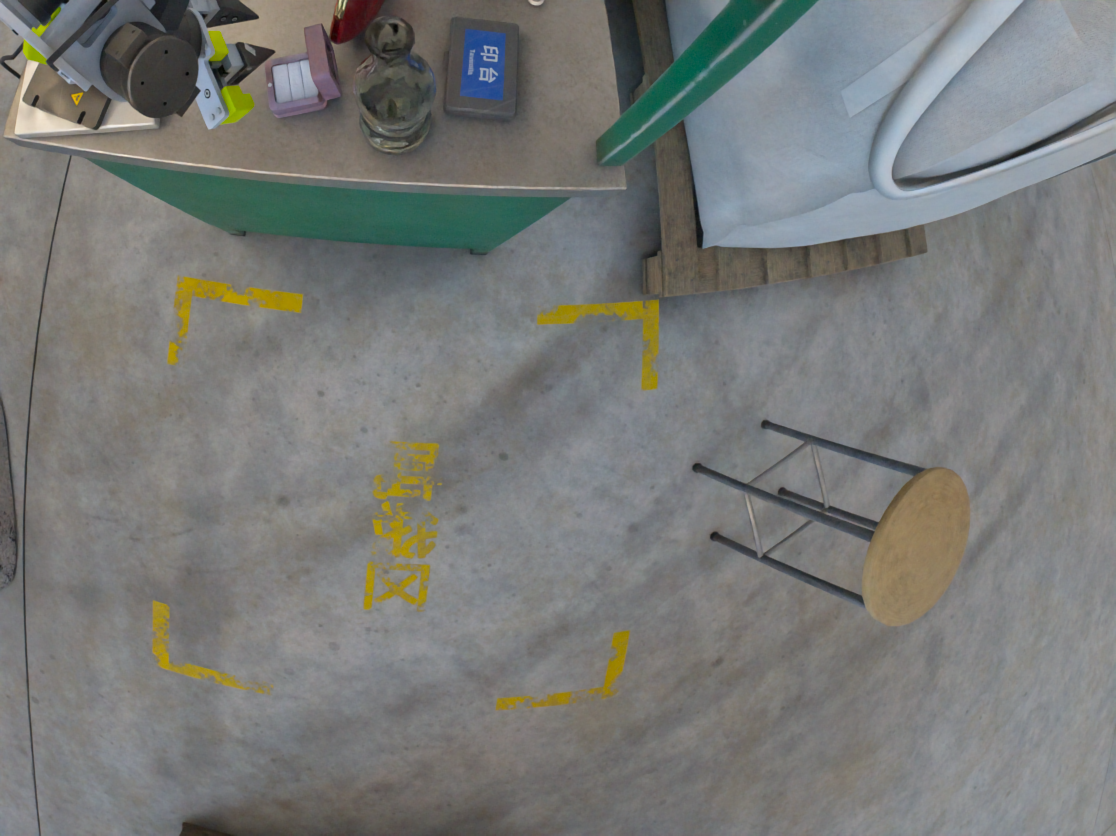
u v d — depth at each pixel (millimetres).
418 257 1272
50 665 647
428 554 903
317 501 982
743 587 728
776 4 230
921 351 948
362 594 850
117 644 723
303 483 1005
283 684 699
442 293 1227
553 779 481
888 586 306
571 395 1082
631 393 1066
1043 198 1067
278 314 1213
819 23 721
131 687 650
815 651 544
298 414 1093
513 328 1175
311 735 608
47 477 965
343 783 514
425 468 1018
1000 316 913
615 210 1296
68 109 535
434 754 568
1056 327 804
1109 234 881
